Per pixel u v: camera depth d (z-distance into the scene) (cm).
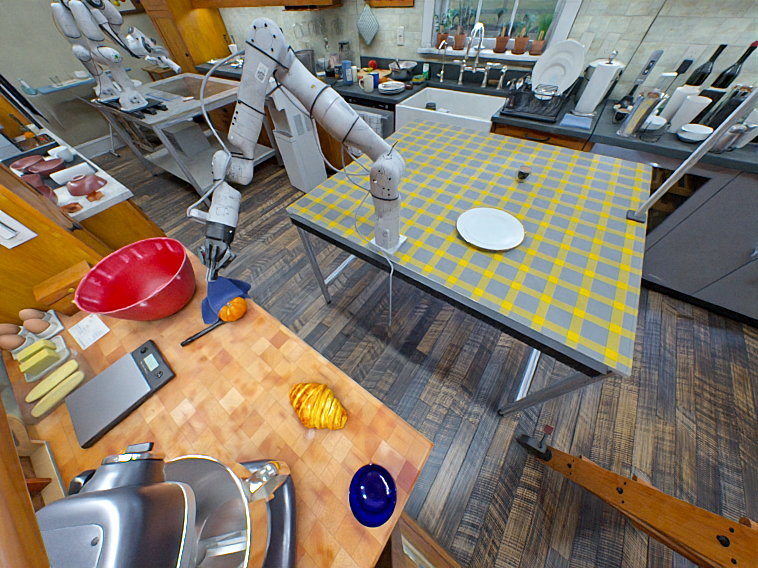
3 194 65.6
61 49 313.1
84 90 342.2
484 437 127.2
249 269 210.6
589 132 134.0
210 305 71.5
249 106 61.8
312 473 50.1
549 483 114.5
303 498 47.8
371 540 43.7
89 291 67.7
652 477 113.5
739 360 142.1
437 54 200.8
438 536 106.2
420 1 185.4
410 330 166.8
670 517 54.3
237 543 32.7
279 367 64.2
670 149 119.7
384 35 214.9
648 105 116.3
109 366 64.6
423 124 166.5
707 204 126.1
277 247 225.4
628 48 143.8
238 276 206.4
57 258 79.1
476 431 129.0
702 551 46.5
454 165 131.2
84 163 135.0
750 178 112.3
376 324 171.1
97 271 70.8
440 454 123.9
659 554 98.9
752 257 124.9
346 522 45.4
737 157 111.0
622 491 68.1
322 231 105.0
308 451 52.5
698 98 120.5
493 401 137.2
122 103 207.6
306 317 178.0
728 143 109.7
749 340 148.7
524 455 121.6
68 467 53.2
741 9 116.3
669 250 148.4
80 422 56.5
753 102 65.4
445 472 119.4
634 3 132.7
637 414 129.1
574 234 94.5
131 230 134.4
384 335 165.7
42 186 117.5
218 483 44.0
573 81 149.5
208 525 42.3
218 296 72.7
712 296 150.6
